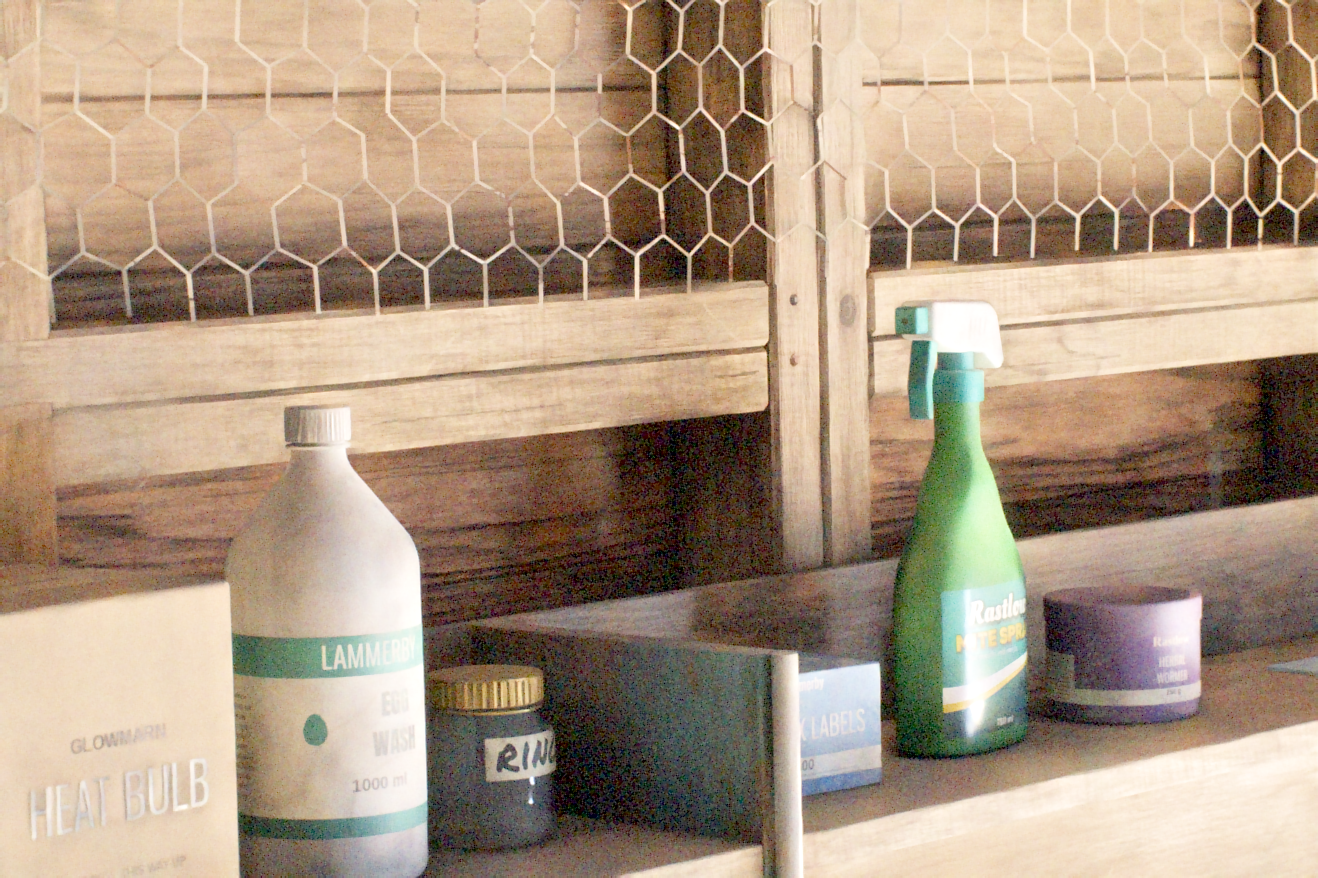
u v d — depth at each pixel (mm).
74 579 1868
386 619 1961
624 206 2442
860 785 2235
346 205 2277
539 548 2403
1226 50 2890
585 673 2155
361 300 2273
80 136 2137
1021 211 2724
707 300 2369
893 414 2637
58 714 1775
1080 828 2625
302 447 1974
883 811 2156
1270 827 2783
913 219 2641
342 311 2164
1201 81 2868
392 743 1967
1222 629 2732
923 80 2648
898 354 2499
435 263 2332
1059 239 2758
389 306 2193
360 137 2283
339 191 2273
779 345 2417
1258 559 2760
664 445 2479
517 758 2064
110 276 2161
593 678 2151
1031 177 2730
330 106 2266
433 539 2339
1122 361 2667
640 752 2130
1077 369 2632
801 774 2204
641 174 2452
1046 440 2756
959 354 2339
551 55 2393
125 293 2041
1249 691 2558
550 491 2408
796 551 2435
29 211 2005
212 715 1848
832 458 2455
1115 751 2336
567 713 2167
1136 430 2831
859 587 2454
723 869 2049
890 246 2628
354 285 2286
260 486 2241
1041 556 2584
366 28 2148
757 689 2066
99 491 2158
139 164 2167
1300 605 2799
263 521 1969
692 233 2453
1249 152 2914
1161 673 2434
